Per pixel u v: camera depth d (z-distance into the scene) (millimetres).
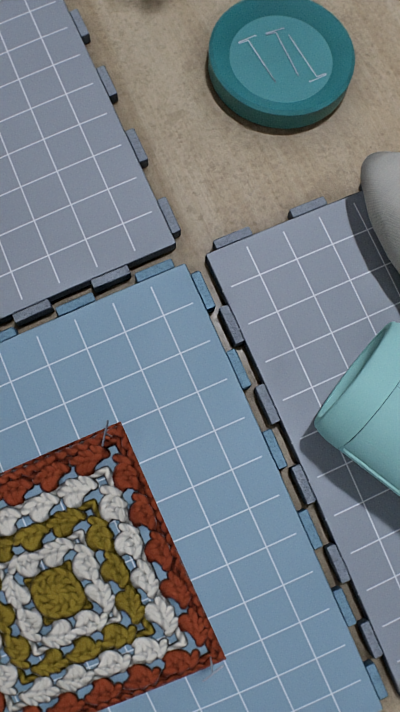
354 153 472
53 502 422
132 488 424
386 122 475
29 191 453
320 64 466
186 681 410
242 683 411
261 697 409
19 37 469
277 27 470
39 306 442
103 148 457
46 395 434
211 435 432
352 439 374
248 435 432
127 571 417
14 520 421
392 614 417
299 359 439
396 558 422
